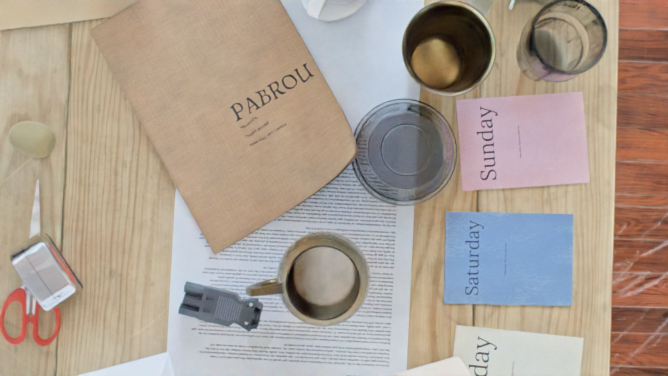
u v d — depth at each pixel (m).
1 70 1.001
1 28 1.000
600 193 0.997
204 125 0.994
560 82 1.002
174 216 0.995
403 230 0.995
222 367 0.989
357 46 1.002
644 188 1.748
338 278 0.989
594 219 0.996
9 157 0.998
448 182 0.997
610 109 1.001
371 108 0.999
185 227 0.994
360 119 0.999
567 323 0.992
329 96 0.991
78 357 0.990
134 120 1.000
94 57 1.002
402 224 0.995
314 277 0.989
